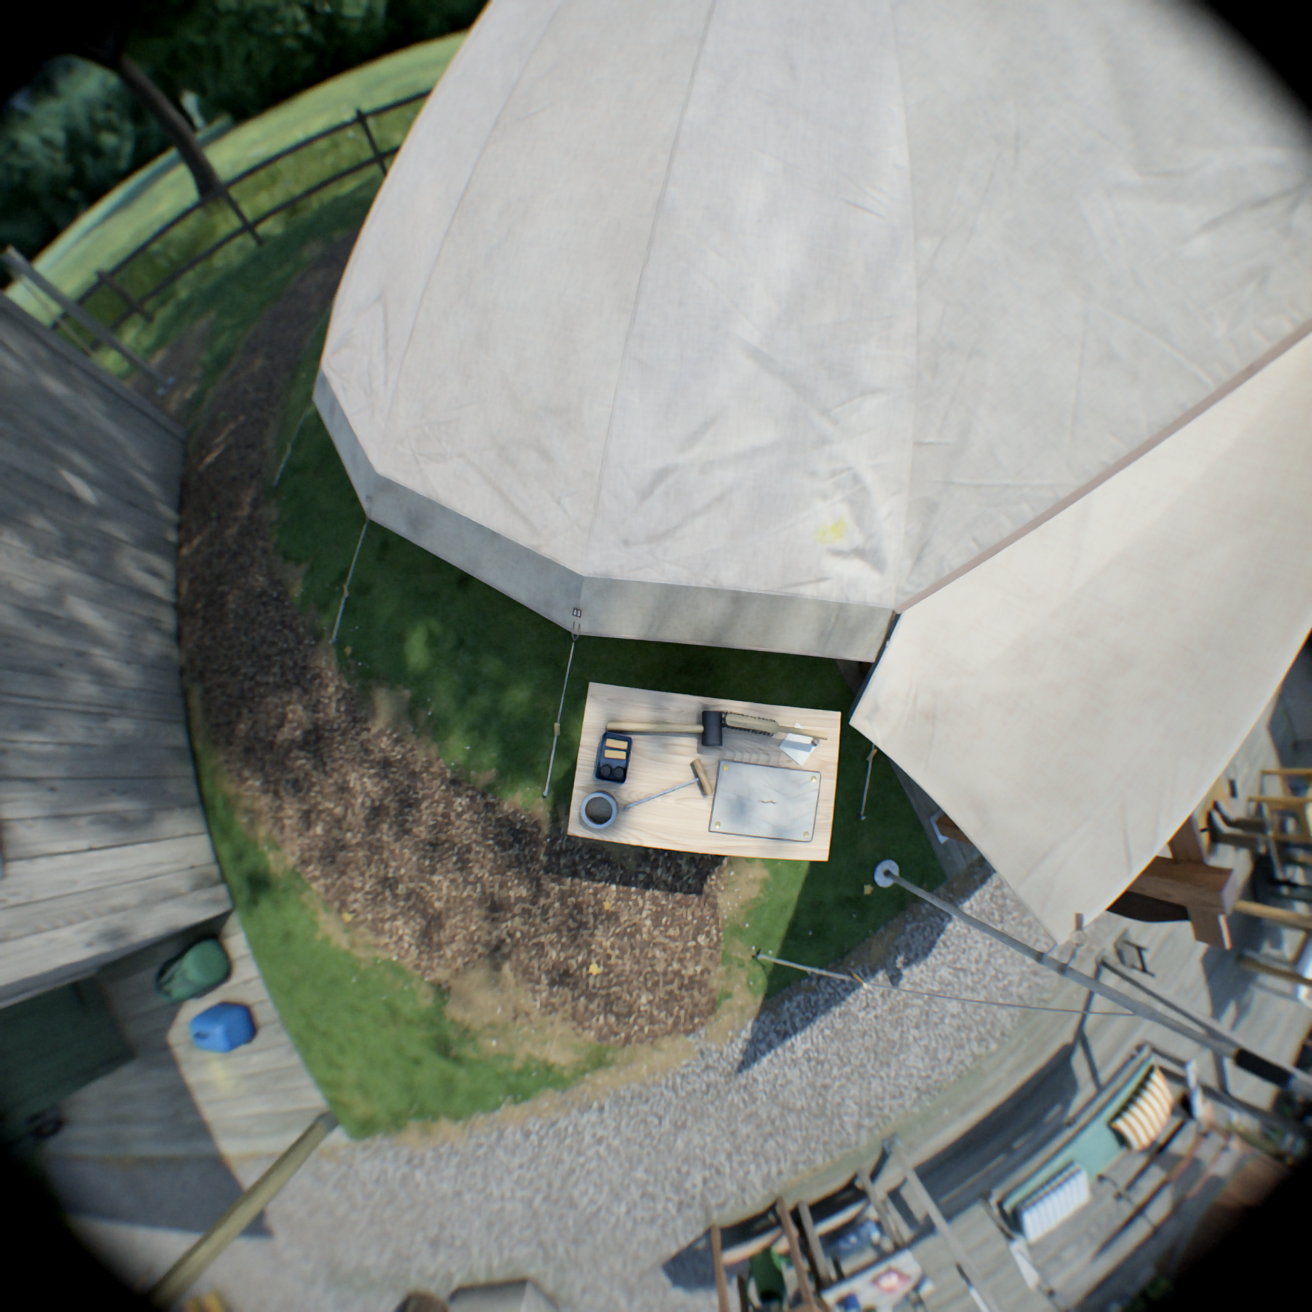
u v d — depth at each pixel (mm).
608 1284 1001
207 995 1385
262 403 2470
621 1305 945
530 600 1548
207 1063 1250
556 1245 1090
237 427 2417
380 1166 1186
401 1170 1191
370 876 1655
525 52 726
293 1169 888
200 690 1871
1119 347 653
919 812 1738
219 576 2069
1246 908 1261
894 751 1481
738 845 1033
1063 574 954
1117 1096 854
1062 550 944
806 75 650
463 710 1873
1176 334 539
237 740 1804
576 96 777
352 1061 1375
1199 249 411
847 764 1809
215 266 3417
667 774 1082
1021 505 994
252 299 2984
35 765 849
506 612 1994
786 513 1293
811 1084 1394
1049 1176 764
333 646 1947
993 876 1638
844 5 508
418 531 1605
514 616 1989
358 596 2021
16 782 745
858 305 977
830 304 990
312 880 1632
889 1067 1396
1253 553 499
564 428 1254
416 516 1577
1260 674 458
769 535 1327
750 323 1044
